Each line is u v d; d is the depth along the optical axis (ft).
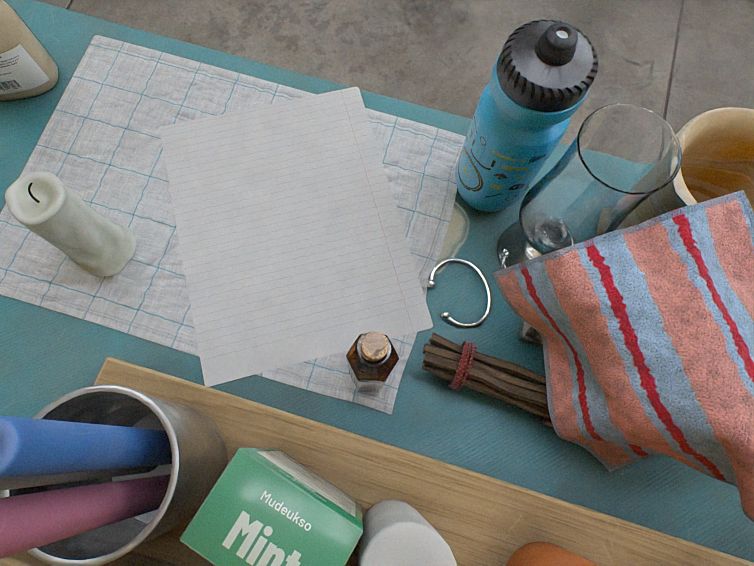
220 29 5.111
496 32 5.161
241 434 1.295
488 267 1.686
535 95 1.169
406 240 1.702
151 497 1.035
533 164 1.423
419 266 1.677
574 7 5.270
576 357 1.323
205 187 1.748
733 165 1.421
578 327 1.215
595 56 1.201
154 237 1.692
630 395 1.178
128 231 1.669
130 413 1.202
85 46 1.920
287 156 1.790
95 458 0.765
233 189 1.748
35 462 0.626
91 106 1.838
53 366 1.565
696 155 1.435
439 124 1.847
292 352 1.585
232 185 1.752
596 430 1.302
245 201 1.735
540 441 1.524
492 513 1.251
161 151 1.789
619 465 1.478
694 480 1.500
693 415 1.105
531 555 1.146
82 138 1.798
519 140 1.330
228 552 0.833
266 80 1.891
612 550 1.232
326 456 1.283
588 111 4.899
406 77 4.981
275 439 1.293
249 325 1.607
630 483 1.494
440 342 1.497
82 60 1.897
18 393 1.540
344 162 1.787
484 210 1.716
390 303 1.636
